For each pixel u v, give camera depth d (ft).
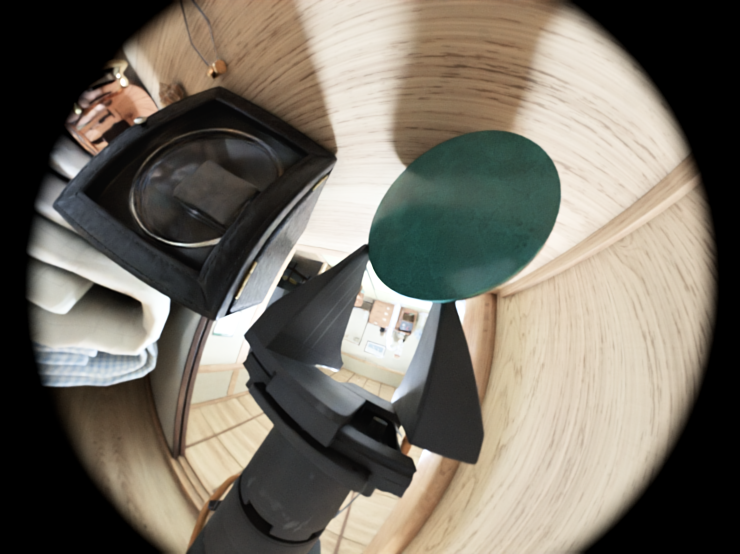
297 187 0.217
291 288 11.931
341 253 0.836
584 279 0.165
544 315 0.292
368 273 7.767
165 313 0.509
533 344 0.304
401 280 0.196
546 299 0.297
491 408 0.355
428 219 0.180
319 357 0.257
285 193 0.202
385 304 13.254
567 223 0.167
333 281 0.218
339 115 0.183
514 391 0.297
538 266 0.332
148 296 0.355
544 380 0.209
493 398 0.375
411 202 0.218
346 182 0.361
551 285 0.284
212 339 2.624
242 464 1.187
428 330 0.193
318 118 0.191
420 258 0.178
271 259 0.299
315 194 0.335
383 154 0.254
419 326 13.125
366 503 1.242
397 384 11.071
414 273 0.180
